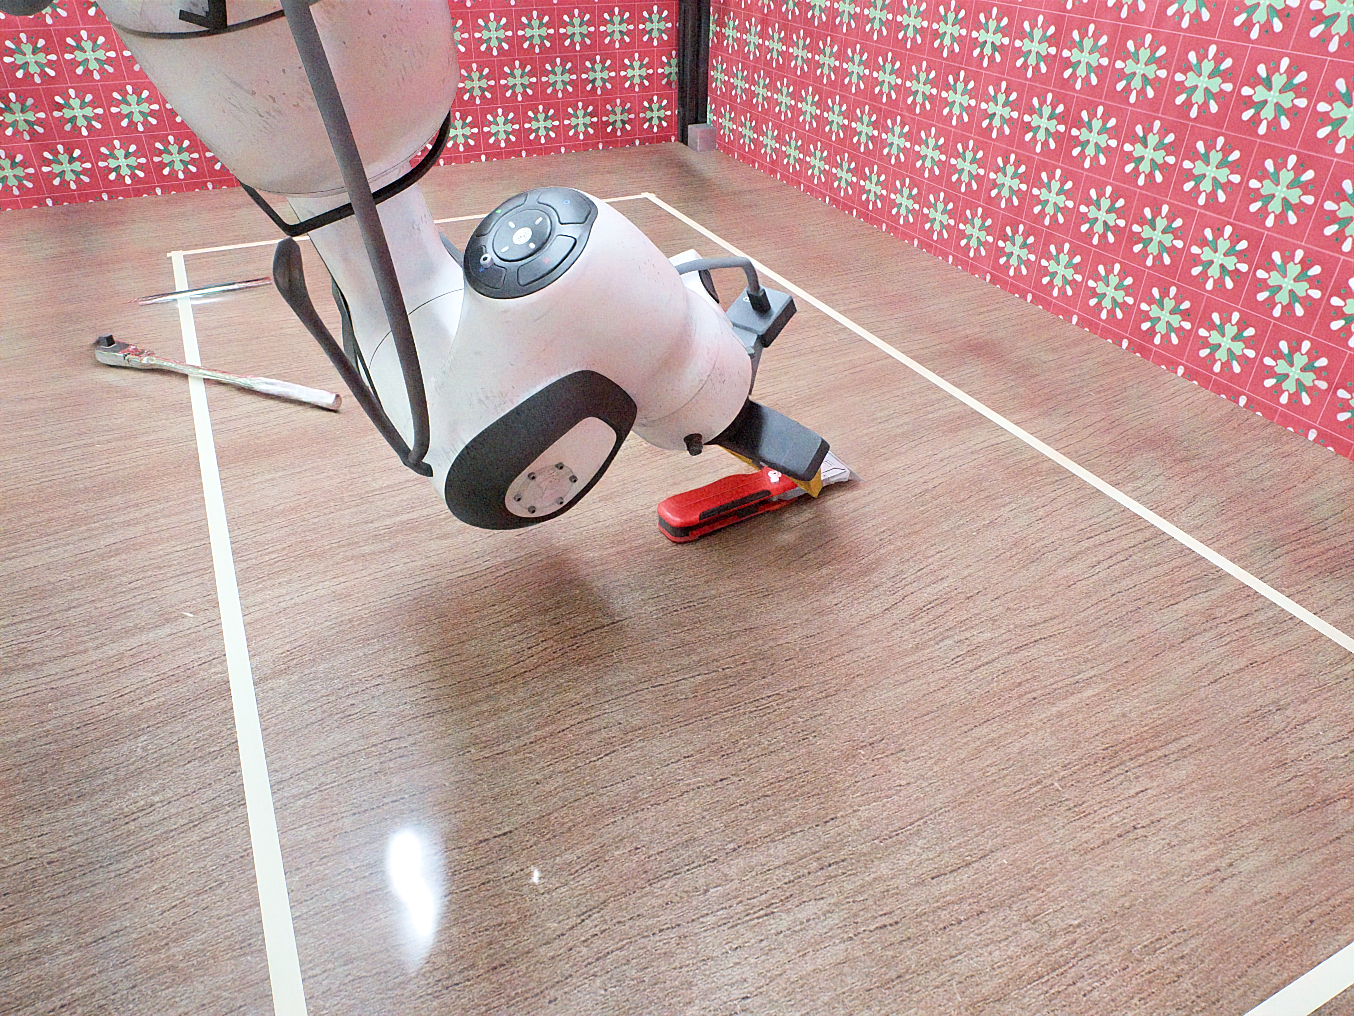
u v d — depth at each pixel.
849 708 0.559
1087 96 0.955
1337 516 0.734
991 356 0.966
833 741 0.538
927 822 0.493
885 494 0.750
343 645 0.597
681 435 0.567
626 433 0.512
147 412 0.843
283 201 1.366
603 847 0.477
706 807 0.499
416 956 0.429
